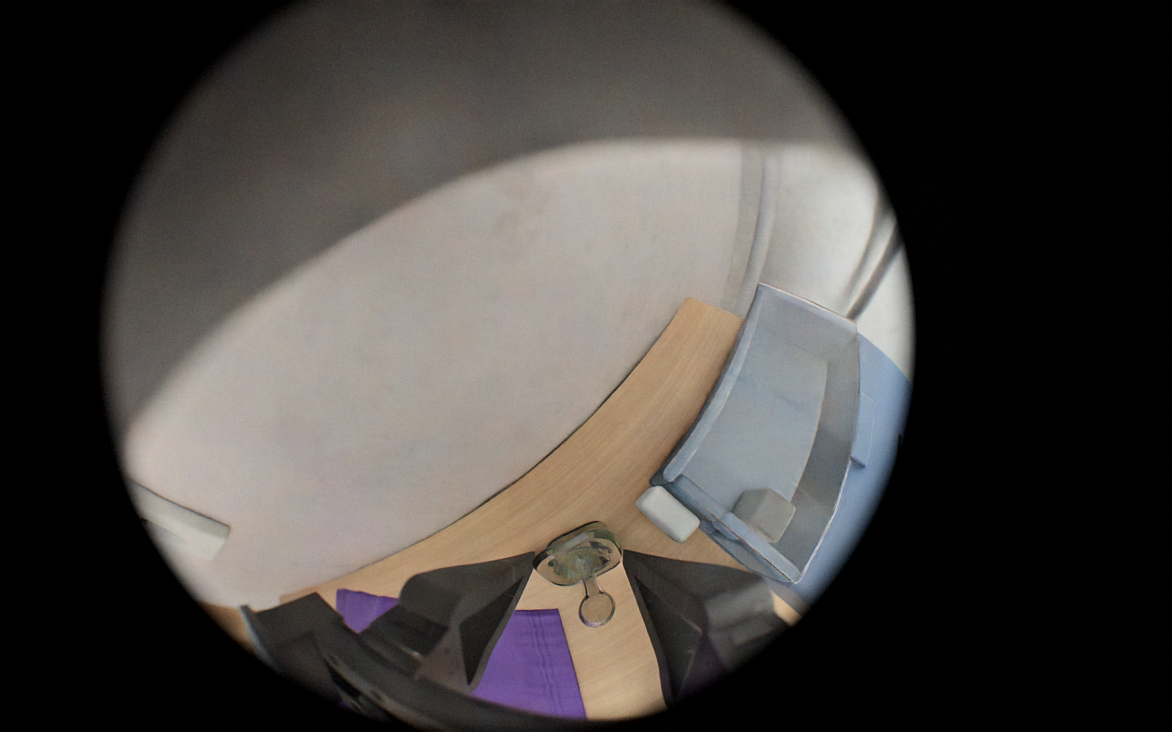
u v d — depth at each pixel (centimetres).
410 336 5.4
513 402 8.9
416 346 5.6
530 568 6.9
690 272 15.4
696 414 10.5
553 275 6.9
